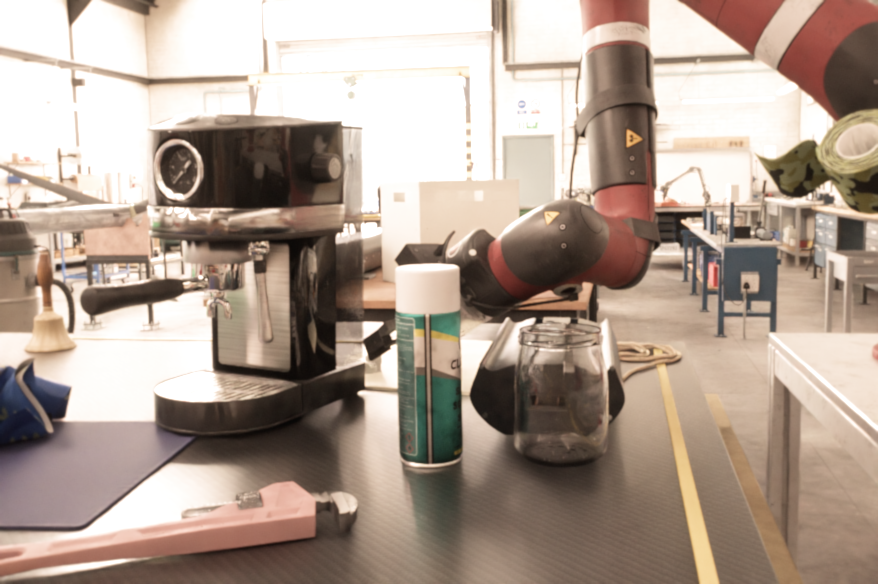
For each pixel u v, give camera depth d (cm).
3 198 1407.8
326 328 110.7
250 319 109.4
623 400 94.0
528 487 81.3
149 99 1854.6
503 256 108.2
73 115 1599.6
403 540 69.9
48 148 1530.1
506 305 112.2
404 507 76.9
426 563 65.6
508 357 100.9
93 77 1659.9
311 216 103.5
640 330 788.9
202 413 98.0
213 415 98.0
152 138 97.7
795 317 845.5
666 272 1264.0
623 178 116.4
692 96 1664.2
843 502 368.1
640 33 119.9
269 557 67.2
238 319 110.1
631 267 112.6
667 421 102.5
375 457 91.0
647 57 120.1
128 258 838.4
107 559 65.9
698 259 1088.2
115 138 1728.4
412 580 62.8
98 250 843.4
